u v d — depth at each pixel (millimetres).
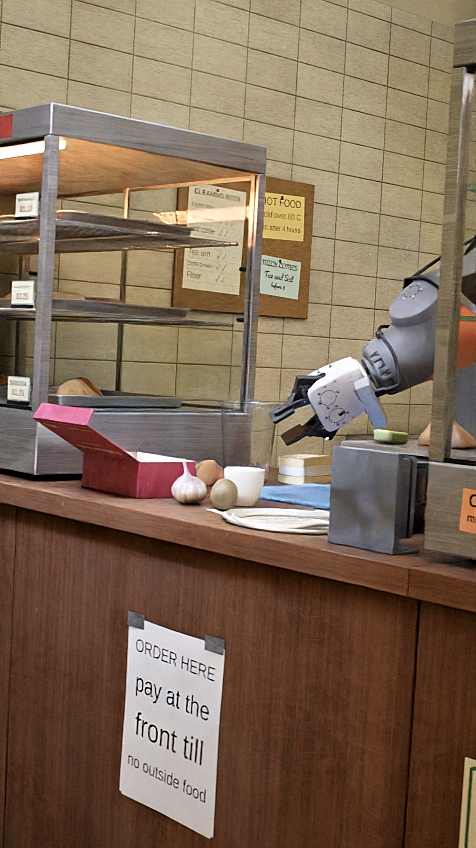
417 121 4029
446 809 1428
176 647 1782
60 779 2001
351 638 1537
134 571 1857
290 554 1587
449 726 1425
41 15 3053
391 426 4058
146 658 1833
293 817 1611
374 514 1547
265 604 1650
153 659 1821
